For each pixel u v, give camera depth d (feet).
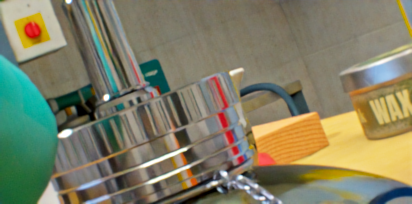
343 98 11.622
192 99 0.429
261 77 11.739
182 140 0.426
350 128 2.282
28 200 0.300
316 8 11.446
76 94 8.391
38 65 10.463
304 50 11.951
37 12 7.709
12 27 7.592
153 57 11.118
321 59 11.721
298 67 12.009
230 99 0.447
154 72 9.889
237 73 0.851
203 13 11.512
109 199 0.426
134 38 11.046
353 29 11.002
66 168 0.429
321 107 12.072
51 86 10.494
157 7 11.244
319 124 2.114
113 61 0.457
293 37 12.047
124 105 0.453
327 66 11.668
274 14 11.973
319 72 11.849
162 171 0.422
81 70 10.686
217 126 0.438
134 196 0.422
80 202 0.435
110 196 0.426
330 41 11.445
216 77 0.443
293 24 11.953
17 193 0.293
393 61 1.782
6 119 0.281
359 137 2.037
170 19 11.297
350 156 1.799
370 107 1.851
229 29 11.641
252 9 11.837
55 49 7.740
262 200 0.395
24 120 0.291
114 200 0.425
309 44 11.819
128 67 0.460
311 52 11.843
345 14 11.028
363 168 1.591
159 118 0.420
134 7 11.108
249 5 11.826
